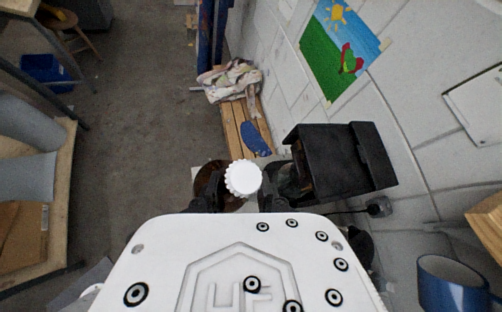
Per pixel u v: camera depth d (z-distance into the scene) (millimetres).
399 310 463
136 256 56
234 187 125
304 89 848
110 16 1828
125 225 1219
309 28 709
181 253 59
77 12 1559
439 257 267
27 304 898
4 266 695
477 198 289
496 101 254
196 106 1752
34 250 808
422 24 328
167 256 57
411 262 428
